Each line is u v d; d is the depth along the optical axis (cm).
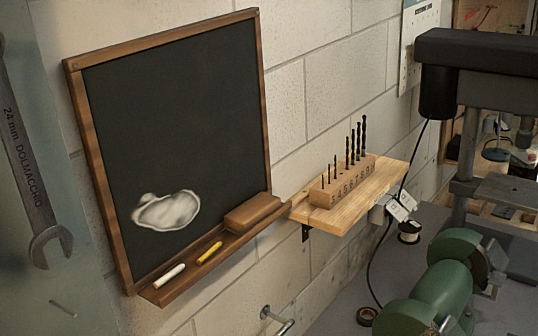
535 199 137.8
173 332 88.3
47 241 55.5
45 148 56.8
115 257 71.7
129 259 73.6
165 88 71.3
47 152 57.2
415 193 180.6
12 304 58.0
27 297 59.5
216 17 76.4
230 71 81.6
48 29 56.7
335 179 106.9
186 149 77.7
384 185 111.1
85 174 65.6
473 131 142.2
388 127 145.0
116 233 69.9
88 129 62.1
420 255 158.6
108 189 66.9
